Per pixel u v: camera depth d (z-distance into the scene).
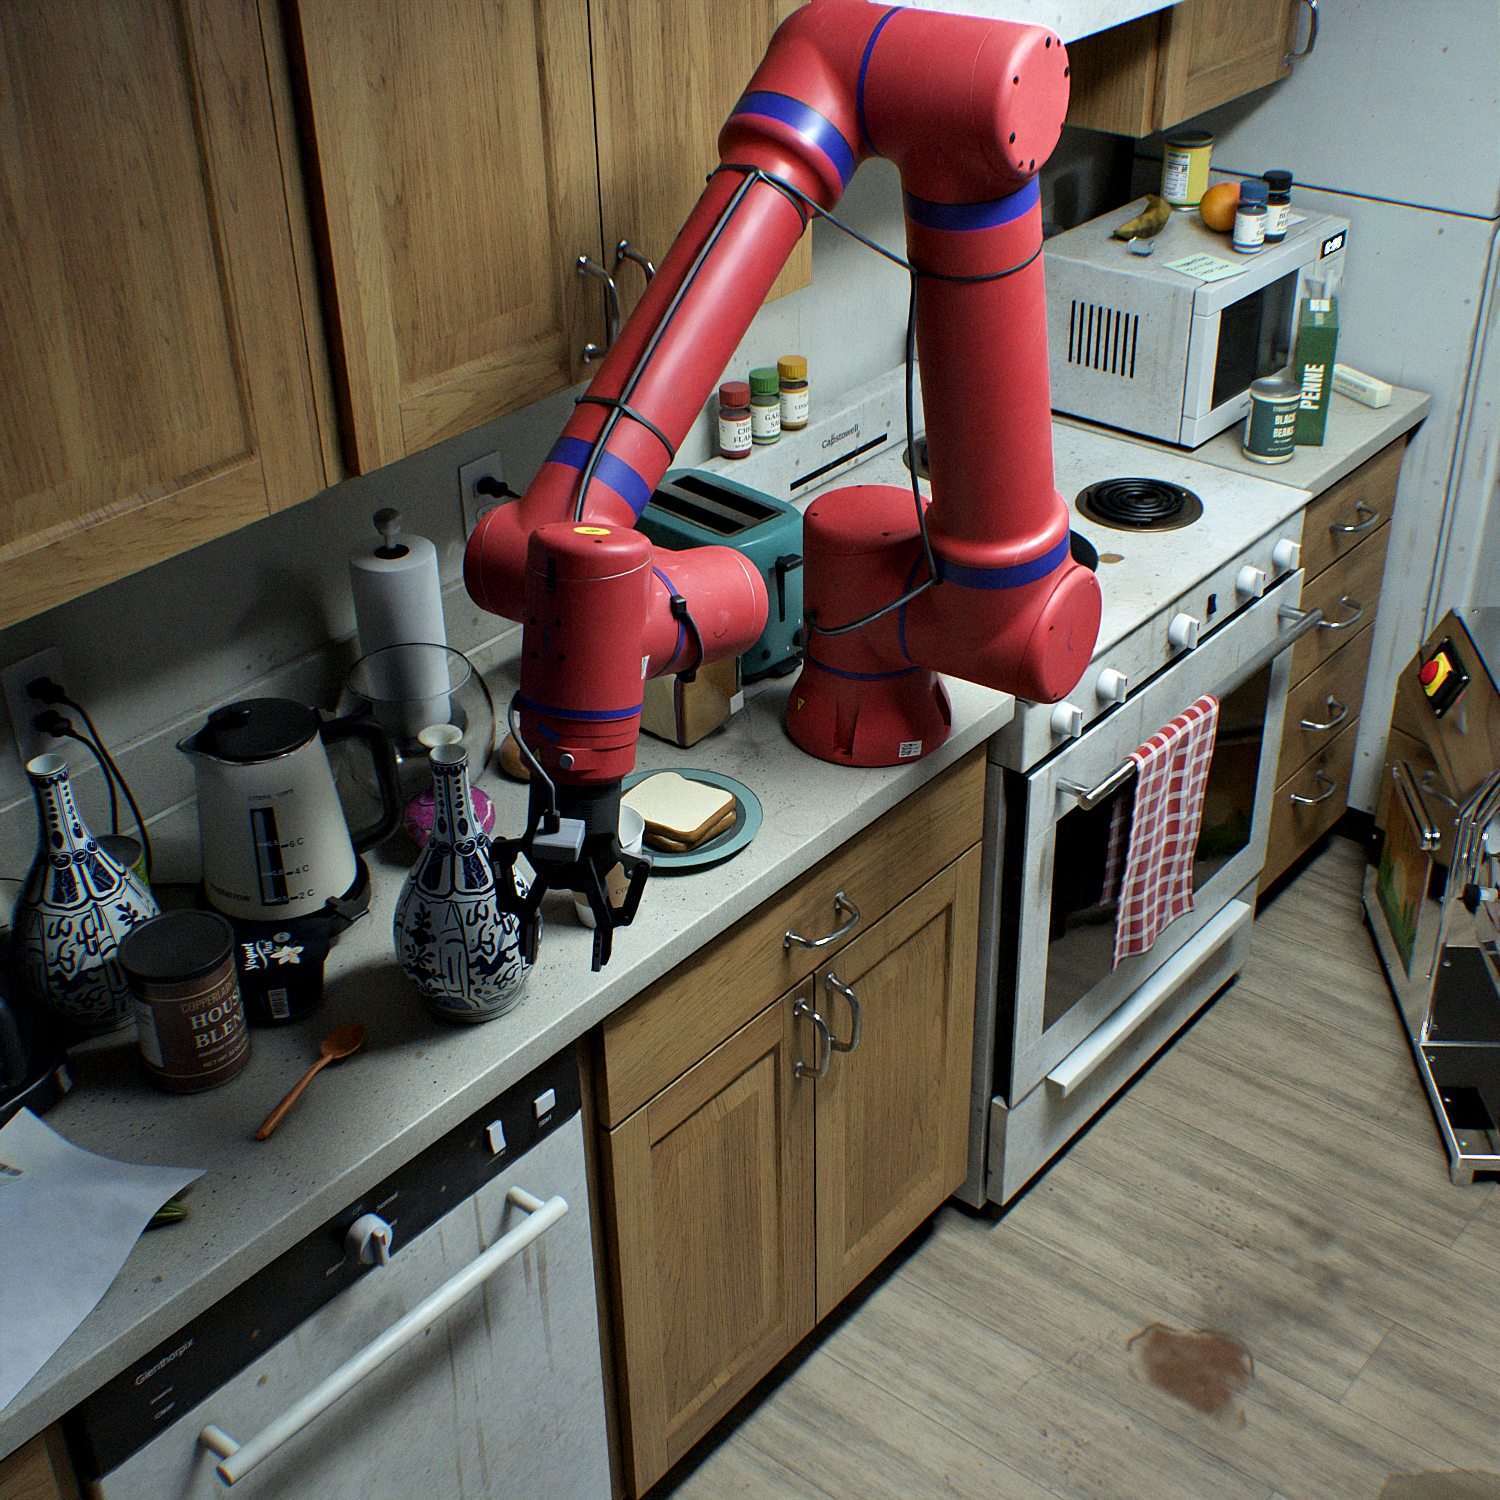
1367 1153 3.181
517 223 2.053
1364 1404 2.771
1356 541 3.380
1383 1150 3.186
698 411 1.872
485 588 1.803
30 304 1.662
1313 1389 2.793
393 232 1.938
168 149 1.717
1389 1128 3.228
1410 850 3.354
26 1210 1.764
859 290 3.120
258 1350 1.869
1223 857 3.278
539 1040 2.012
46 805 1.915
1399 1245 3.016
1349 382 3.352
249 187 1.788
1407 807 3.344
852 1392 2.794
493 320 2.070
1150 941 2.934
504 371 2.103
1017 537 2.164
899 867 2.520
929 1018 2.721
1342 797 3.744
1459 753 3.165
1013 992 2.824
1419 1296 2.933
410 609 2.371
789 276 2.423
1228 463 3.149
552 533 1.610
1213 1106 3.275
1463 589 3.497
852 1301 2.933
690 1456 2.708
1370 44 3.213
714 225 1.874
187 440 1.825
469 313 2.040
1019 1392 2.792
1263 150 3.395
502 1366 2.197
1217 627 2.975
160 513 1.825
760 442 2.963
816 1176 2.611
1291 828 3.585
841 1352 2.854
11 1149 1.867
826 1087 2.555
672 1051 2.249
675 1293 2.433
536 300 2.110
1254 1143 3.201
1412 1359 2.836
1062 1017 2.945
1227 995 3.513
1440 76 3.166
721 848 2.251
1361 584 3.464
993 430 2.073
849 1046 2.496
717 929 2.200
